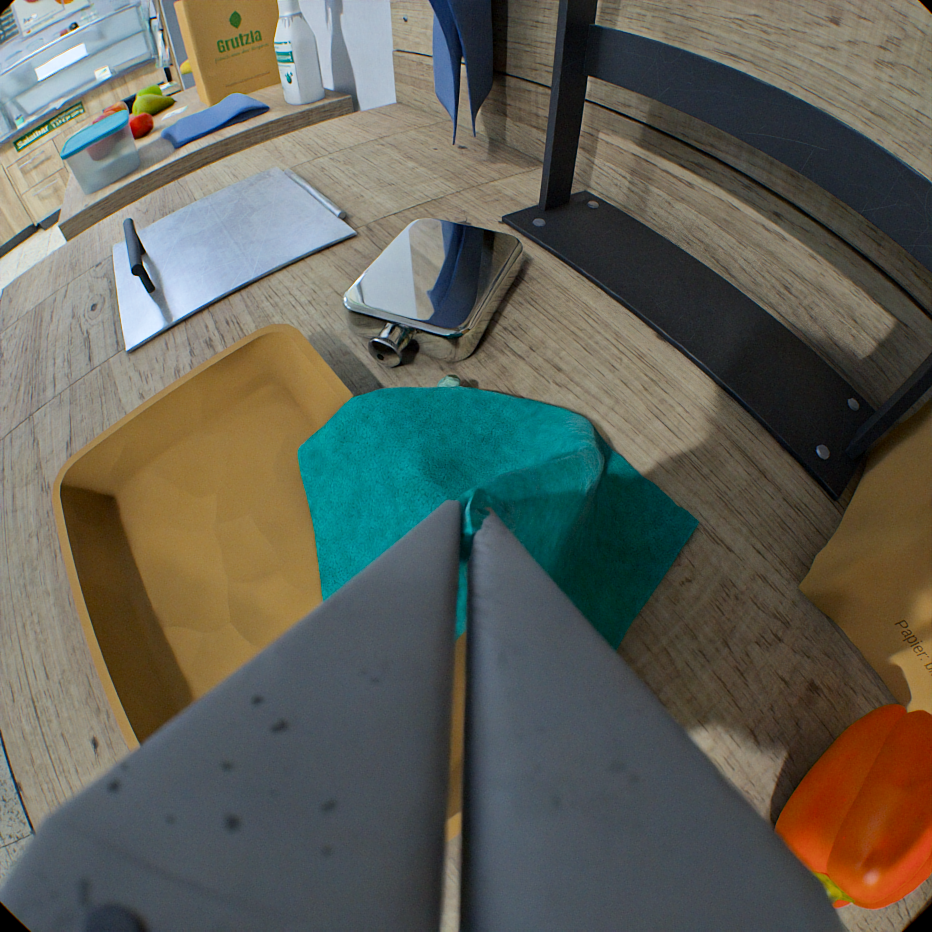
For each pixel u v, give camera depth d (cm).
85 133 47.6
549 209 33.8
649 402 24.2
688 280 29.4
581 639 5.7
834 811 9.6
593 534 18.8
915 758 8.5
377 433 19.0
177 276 30.5
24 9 117.0
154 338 27.4
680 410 24.0
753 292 29.9
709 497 21.2
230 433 22.9
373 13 45.2
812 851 9.1
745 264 29.2
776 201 24.0
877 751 10.1
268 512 20.6
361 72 57.1
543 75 32.8
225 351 22.3
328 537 19.5
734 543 19.9
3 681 14.9
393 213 34.4
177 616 17.8
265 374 23.9
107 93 192.4
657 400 24.3
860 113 15.3
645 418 23.7
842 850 8.1
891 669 15.0
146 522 20.1
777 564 19.3
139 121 59.6
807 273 25.0
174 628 17.5
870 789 9.0
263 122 56.8
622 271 29.6
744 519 20.6
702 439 23.0
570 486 14.2
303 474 20.1
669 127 27.3
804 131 15.7
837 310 24.4
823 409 23.6
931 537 11.3
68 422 23.8
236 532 20.0
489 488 10.8
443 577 6.8
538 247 31.7
